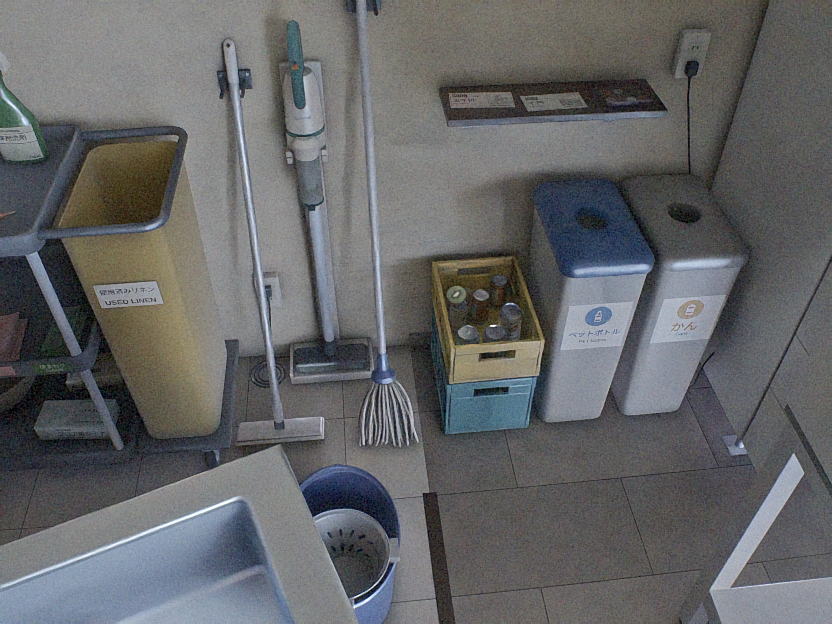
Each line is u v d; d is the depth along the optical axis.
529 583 1.886
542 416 2.247
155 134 1.783
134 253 1.570
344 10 1.703
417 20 1.738
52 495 2.071
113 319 1.697
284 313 2.343
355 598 1.632
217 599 1.143
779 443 1.306
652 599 1.852
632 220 1.921
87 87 1.764
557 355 2.038
